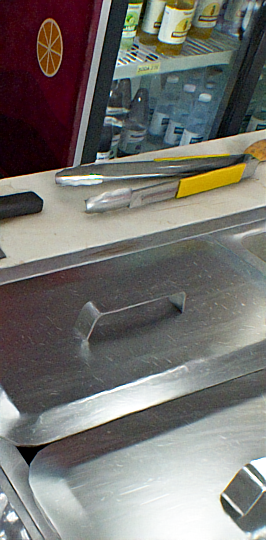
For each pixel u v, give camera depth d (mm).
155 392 482
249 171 763
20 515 397
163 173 756
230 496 410
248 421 465
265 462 404
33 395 465
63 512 396
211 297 575
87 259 619
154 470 423
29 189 715
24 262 608
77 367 491
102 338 520
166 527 392
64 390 471
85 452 432
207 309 561
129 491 409
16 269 597
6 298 549
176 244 642
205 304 567
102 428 450
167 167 752
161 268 604
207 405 476
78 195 713
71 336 519
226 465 432
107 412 462
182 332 535
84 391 472
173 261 615
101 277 585
